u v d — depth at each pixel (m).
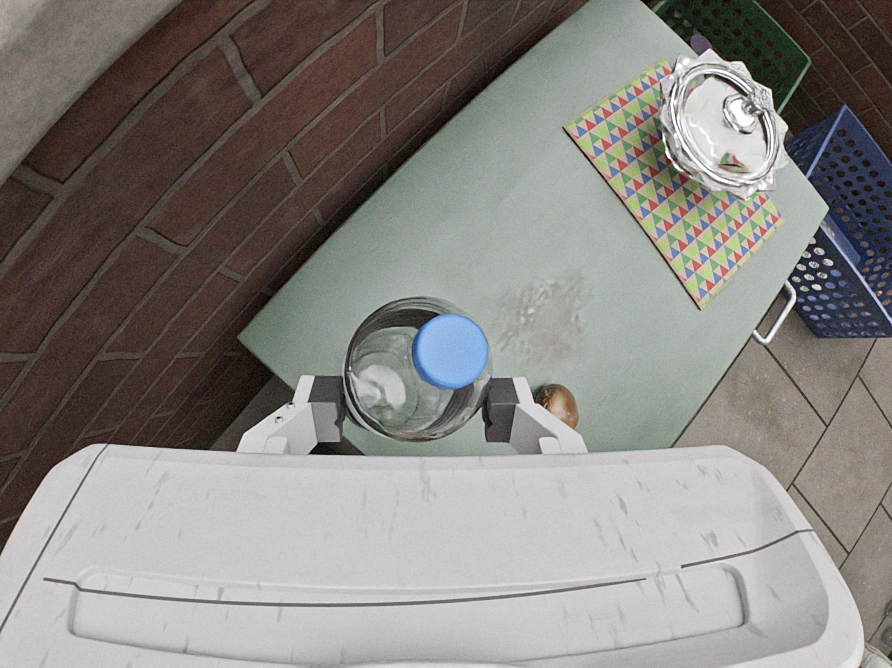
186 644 0.073
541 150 0.548
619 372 0.553
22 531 0.083
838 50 0.948
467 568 0.090
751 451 1.216
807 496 1.244
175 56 0.186
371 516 0.100
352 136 0.435
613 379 0.552
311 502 0.102
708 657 0.068
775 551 0.090
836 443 1.263
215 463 0.108
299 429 0.143
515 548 0.095
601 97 0.561
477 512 0.102
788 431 1.236
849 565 1.269
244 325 0.608
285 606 0.082
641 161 0.561
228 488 0.102
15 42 0.099
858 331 1.084
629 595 0.088
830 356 1.265
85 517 0.090
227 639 0.075
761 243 0.582
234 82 0.237
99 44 0.126
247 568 0.086
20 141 0.125
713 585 0.089
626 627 0.081
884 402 1.299
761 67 1.072
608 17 0.568
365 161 0.519
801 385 1.246
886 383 1.302
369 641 0.078
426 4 0.333
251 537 0.092
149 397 0.487
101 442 0.447
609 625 0.082
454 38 0.431
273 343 0.503
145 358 0.408
